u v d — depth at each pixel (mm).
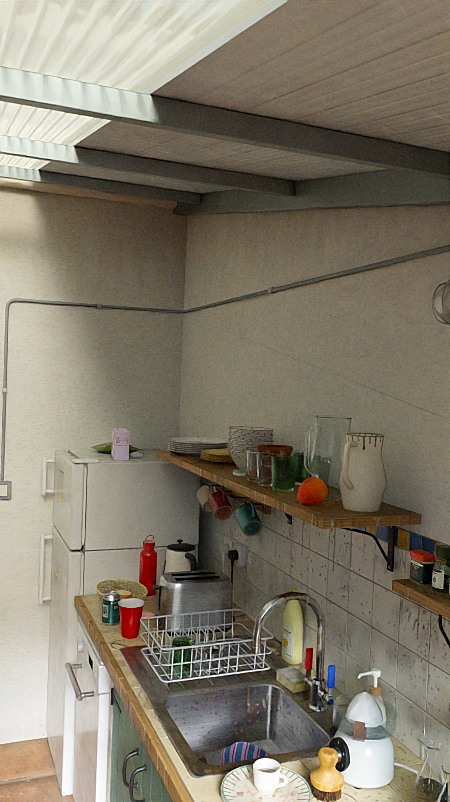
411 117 1177
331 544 2144
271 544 2543
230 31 861
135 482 2967
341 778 1550
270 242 2636
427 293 1752
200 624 2487
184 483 3048
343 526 1652
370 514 1703
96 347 3463
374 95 1057
